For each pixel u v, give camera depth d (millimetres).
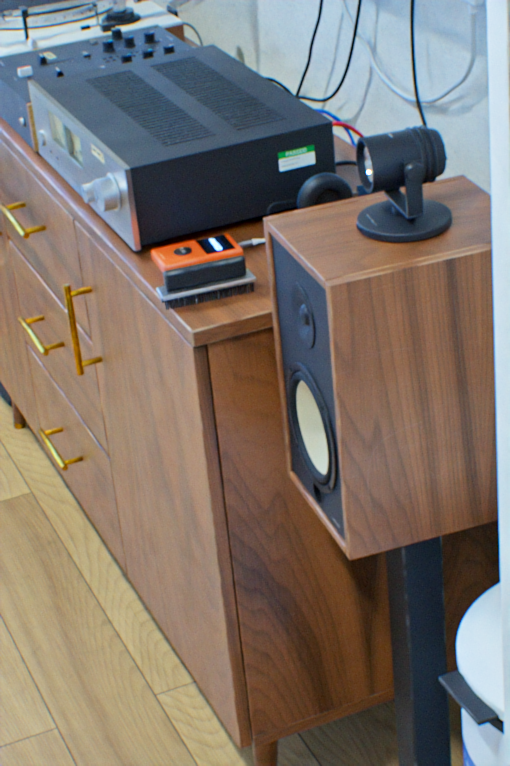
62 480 3209
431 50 2217
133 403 2263
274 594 2124
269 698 2193
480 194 1816
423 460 1776
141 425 2254
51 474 3233
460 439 1780
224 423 1987
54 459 2910
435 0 2169
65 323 2534
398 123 2371
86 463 2662
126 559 2569
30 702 2618
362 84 2450
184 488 2128
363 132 2492
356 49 2438
